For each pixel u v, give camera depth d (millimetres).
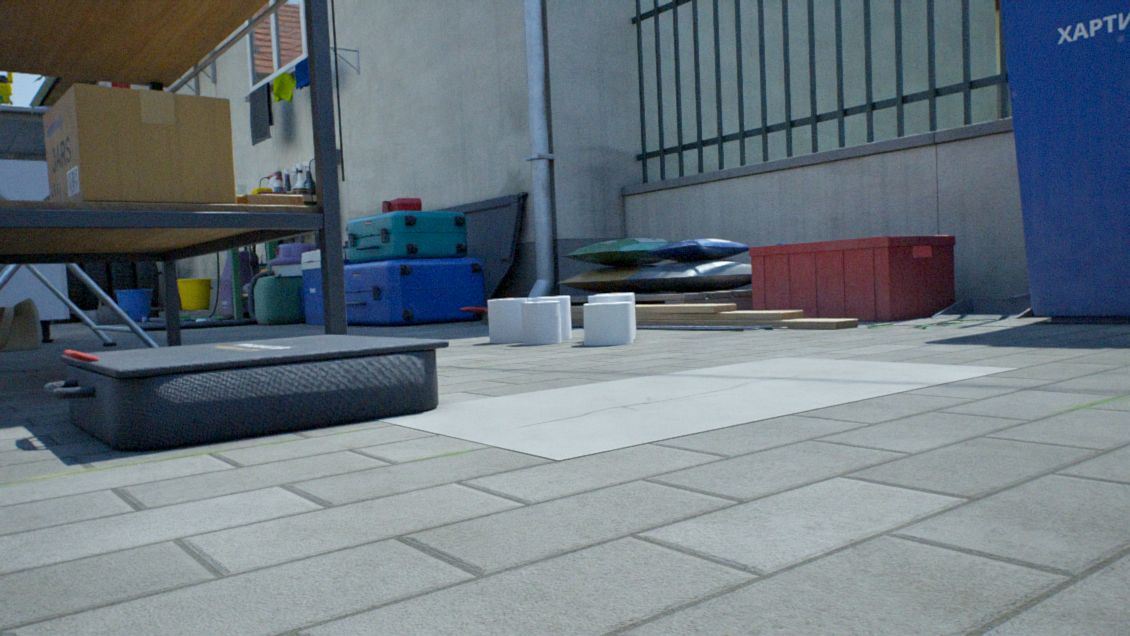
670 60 4253
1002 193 2684
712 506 556
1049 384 1040
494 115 4176
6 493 701
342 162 1563
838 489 585
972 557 437
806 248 2636
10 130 2604
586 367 1516
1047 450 677
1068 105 1937
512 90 4042
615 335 2014
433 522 549
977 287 2764
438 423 952
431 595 418
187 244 2076
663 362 1541
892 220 2983
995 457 661
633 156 4111
